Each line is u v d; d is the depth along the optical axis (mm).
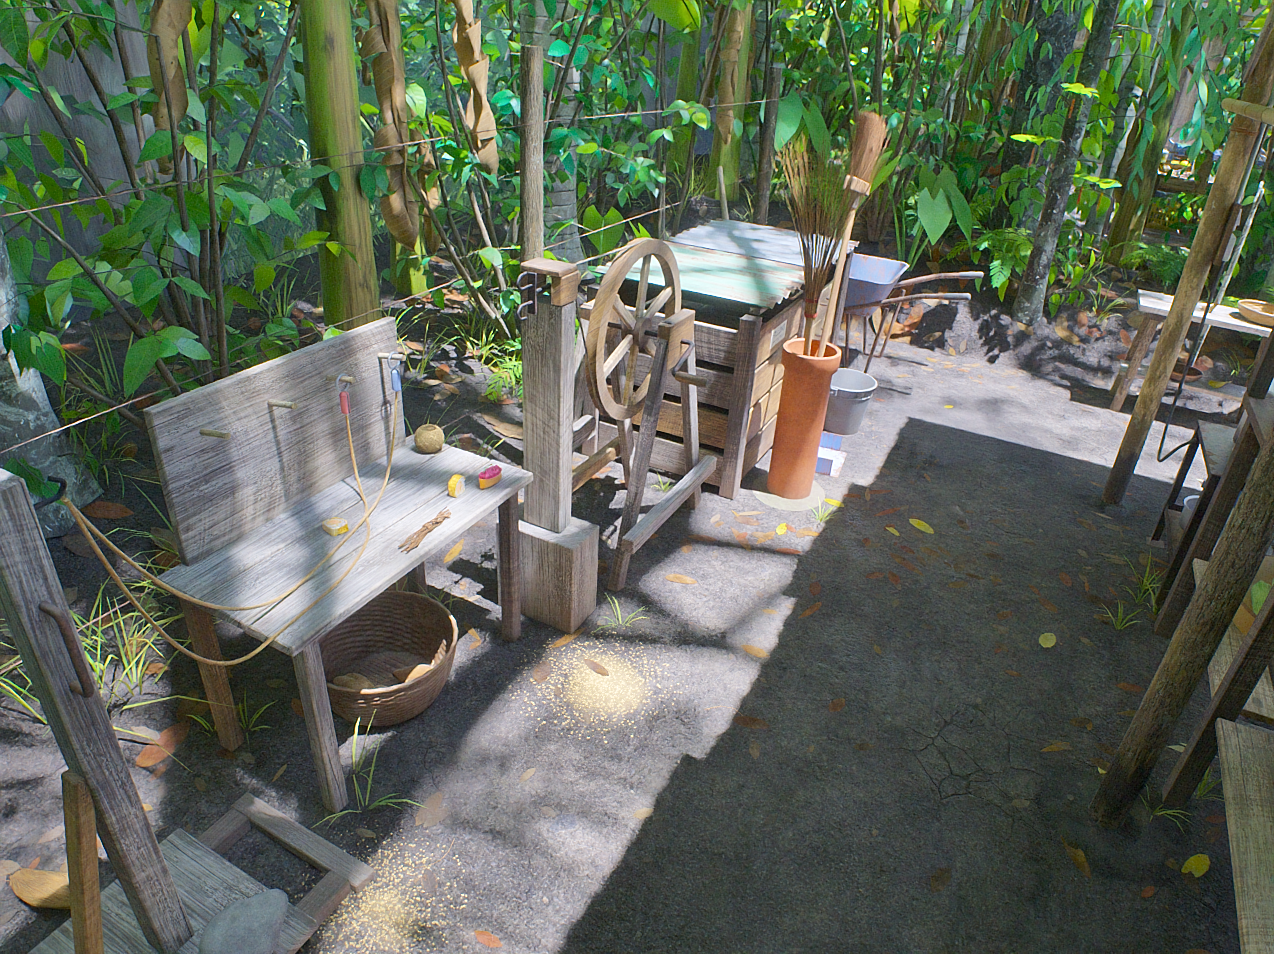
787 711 2149
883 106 4726
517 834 1774
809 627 2459
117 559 2290
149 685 2024
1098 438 3792
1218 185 2634
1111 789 1815
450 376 3523
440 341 3743
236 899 1518
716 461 3071
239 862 1662
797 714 2141
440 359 3626
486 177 2990
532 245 2755
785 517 3004
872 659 2347
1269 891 1387
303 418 1851
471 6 2687
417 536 1817
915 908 1666
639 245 2319
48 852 1637
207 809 1767
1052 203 4367
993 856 1784
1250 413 2088
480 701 2116
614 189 6026
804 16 4286
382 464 2103
